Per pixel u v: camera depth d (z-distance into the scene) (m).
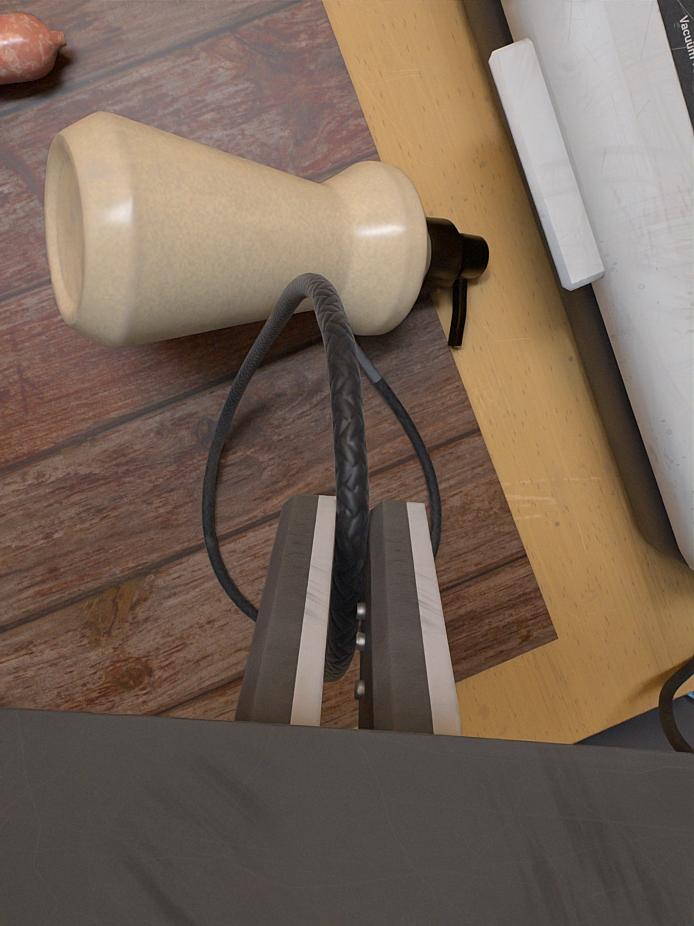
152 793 0.054
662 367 0.275
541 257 0.338
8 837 0.051
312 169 0.319
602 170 0.261
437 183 0.327
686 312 0.267
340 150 0.319
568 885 0.051
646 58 0.252
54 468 0.326
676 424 0.280
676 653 0.376
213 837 0.052
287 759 0.057
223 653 0.348
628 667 0.374
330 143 0.319
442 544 0.352
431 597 0.096
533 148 0.267
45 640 0.337
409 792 0.056
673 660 0.376
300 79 0.313
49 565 0.332
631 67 0.252
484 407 0.345
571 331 0.344
